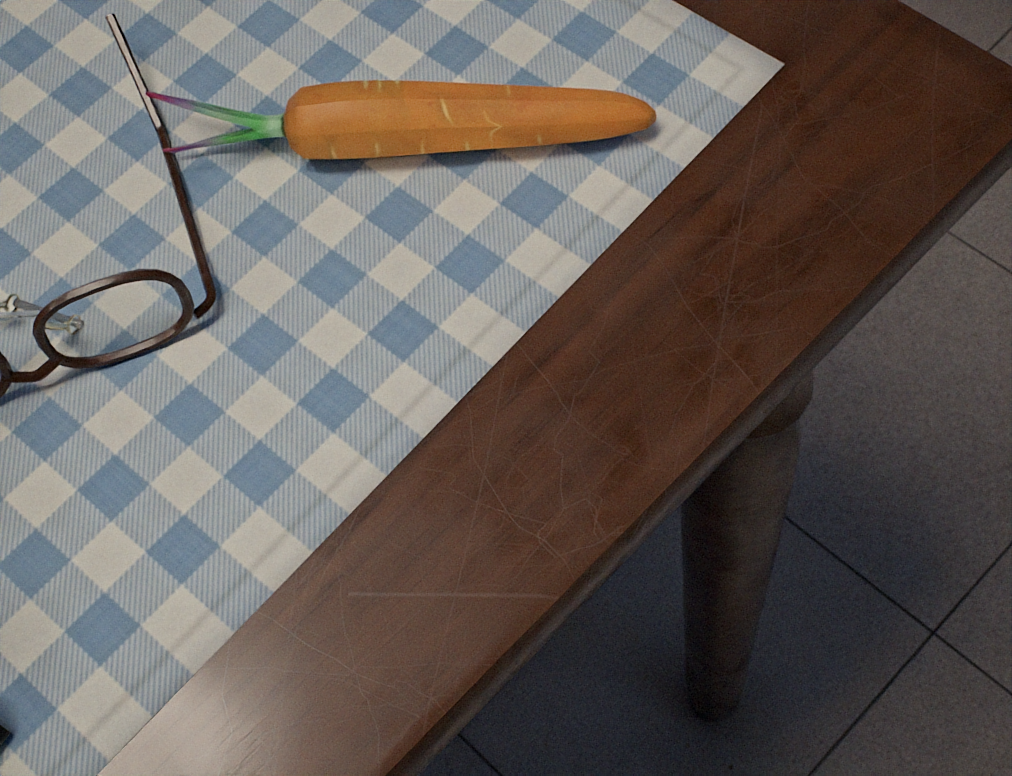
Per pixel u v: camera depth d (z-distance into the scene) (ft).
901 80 1.894
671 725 4.004
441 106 1.834
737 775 3.924
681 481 1.673
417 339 1.779
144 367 1.798
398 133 1.844
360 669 1.588
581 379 1.731
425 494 1.680
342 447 1.718
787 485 2.695
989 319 4.503
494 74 1.964
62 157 1.968
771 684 4.031
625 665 4.096
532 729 4.036
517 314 1.782
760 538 2.835
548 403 1.720
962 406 4.373
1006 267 4.585
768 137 1.872
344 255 1.848
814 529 4.234
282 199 1.900
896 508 4.240
